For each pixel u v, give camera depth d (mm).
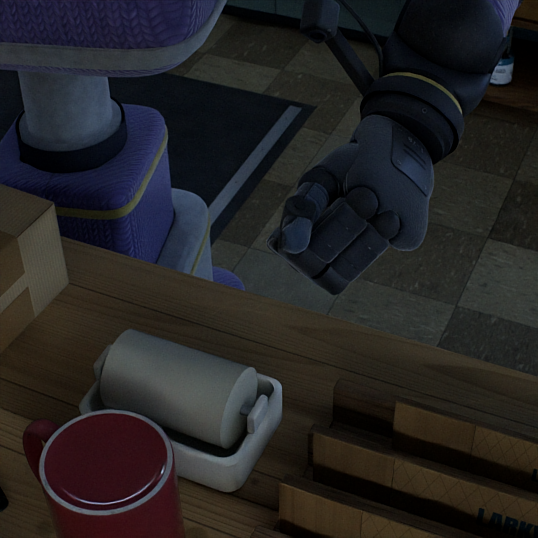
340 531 661
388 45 683
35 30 956
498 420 773
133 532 617
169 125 2656
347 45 669
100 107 1206
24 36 964
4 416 785
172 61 978
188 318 860
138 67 973
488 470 706
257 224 2368
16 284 824
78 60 972
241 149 2574
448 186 2458
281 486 656
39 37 961
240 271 2255
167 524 638
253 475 742
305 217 587
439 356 823
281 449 759
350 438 714
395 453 703
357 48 2928
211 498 728
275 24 3038
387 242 608
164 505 626
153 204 1296
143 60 965
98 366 751
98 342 841
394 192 610
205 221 1410
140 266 907
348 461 688
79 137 1207
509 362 2044
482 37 673
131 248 1251
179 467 729
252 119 2668
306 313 861
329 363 820
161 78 2824
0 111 2730
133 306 871
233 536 704
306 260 603
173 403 715
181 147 2585
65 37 956
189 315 862
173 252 1348
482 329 2112
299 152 2566
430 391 796
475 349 2072
